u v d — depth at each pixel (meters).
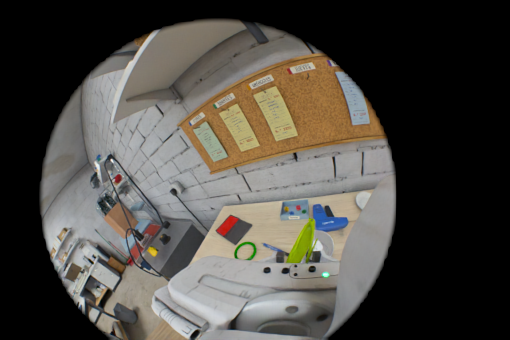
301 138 0.317
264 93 0.268
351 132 0.202
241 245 0.462
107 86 0.416
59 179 1.247
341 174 0.318
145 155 0.782
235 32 0.136
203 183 0.711
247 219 0.563
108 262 2.206
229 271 0.098
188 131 0.488
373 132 0.141
